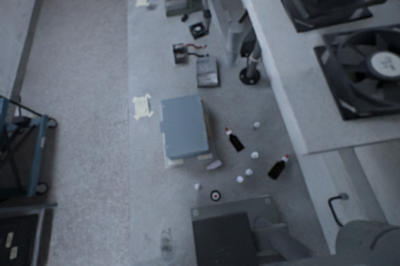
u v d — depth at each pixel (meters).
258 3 0.282
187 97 0.658
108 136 1.714
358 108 0.183
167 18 0.938
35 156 1.499
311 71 0.231
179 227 0.590
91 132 1.743
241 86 0.759
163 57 0.848
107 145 1.682
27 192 1.397
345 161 0.377
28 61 2.142
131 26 0.938
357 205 0.355
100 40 2.170
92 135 1.731
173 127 0.621
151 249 0.575
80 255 1.379
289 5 0.261
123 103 1.830
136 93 0.789
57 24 2.334
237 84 0.764
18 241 1.220
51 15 2.406
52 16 2.398
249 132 0.685
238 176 0.632
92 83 1.951
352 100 0.189
